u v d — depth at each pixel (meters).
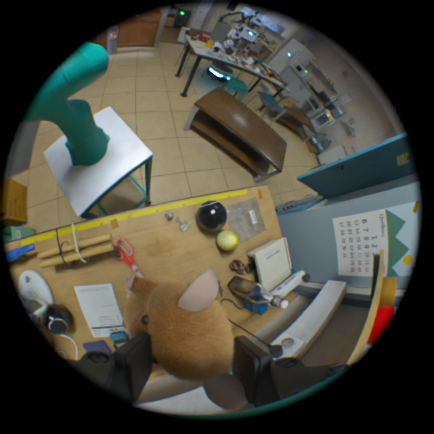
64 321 0.204
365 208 0.368
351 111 1.937
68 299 0.274
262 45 2.545
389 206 0.269
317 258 0.611
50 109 0.127
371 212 0.344
